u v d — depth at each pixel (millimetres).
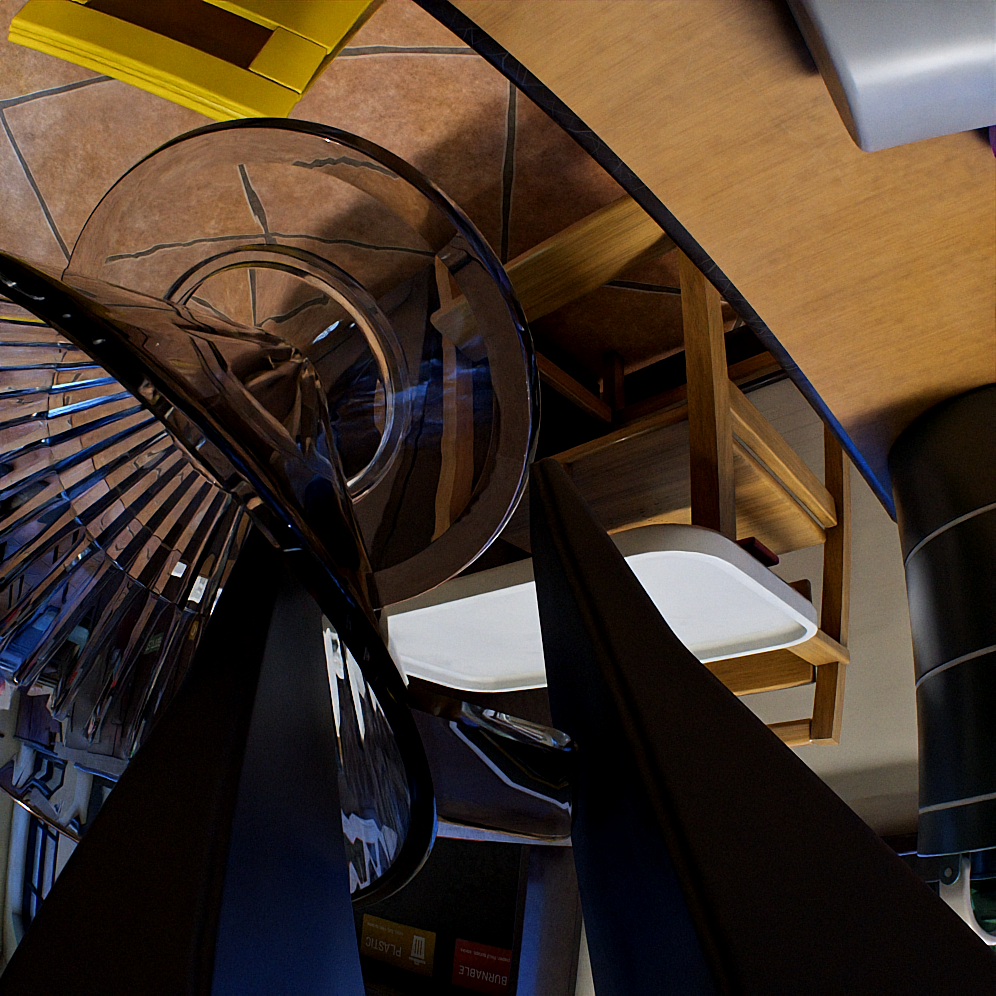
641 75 183
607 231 735
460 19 171
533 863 988
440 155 1011
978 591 258
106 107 896
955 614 267
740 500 782
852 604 956
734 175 212
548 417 1316
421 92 905
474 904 1168
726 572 484
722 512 590
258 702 52
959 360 273
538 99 197
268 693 55
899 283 241
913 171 193
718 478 596
